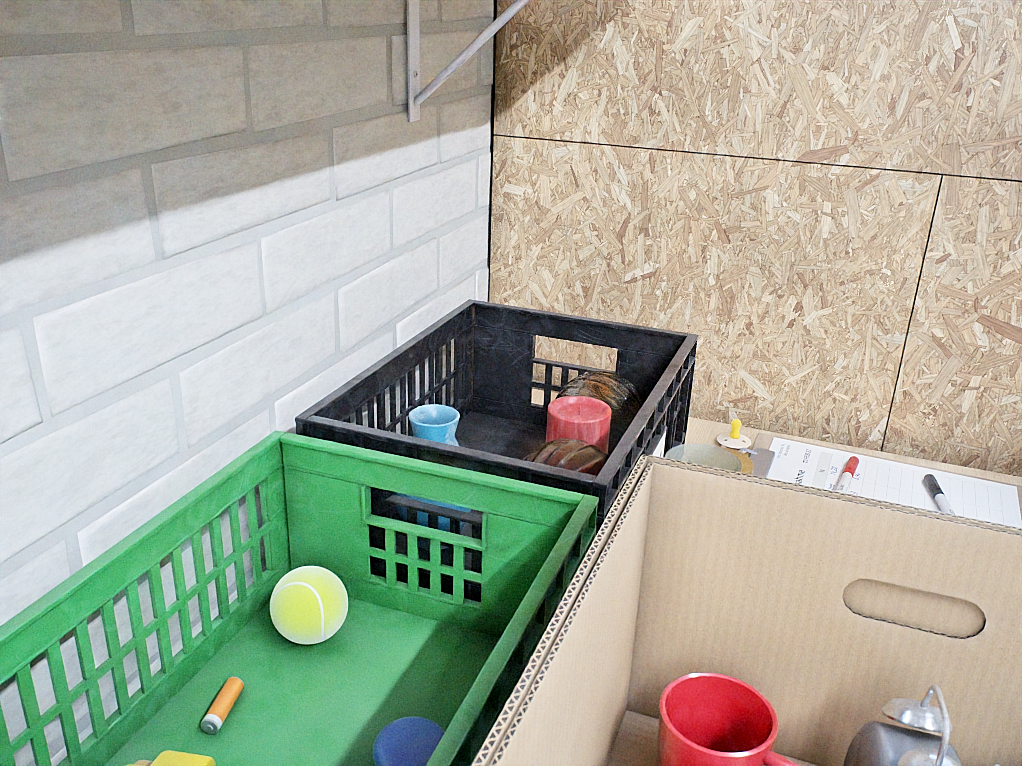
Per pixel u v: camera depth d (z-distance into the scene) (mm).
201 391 764
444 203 1156
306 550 846
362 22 899
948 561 592
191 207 711
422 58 1030
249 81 755
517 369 1185
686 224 1210
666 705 627
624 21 1145
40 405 609
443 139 1119
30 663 640
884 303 1156
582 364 1341
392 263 1048
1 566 602
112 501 689
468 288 1278
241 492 766
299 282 873
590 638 528
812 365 1218
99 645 699
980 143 1053
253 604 814
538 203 1274
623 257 1258
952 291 1122
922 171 1086
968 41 1021
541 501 735
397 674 756
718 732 658
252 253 795
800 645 654
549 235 1285
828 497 607
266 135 789
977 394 1156
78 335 626
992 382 1144
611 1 1142
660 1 1121
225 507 748
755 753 578
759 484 620
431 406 912
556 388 1173
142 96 643
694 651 689
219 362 780
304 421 838
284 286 851
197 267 730
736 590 656
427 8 1022
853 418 1225
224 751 674
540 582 617
